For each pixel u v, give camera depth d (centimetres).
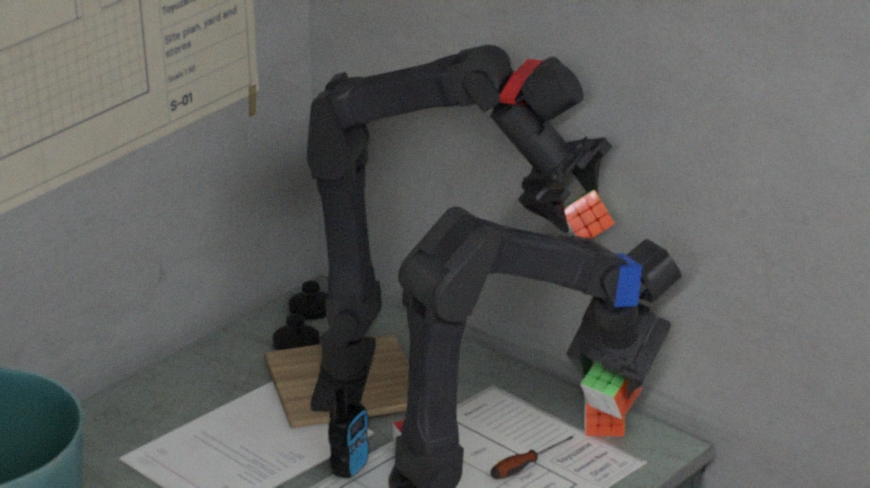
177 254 337.1
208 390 330.1
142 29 316.5
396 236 347.8
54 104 308.2
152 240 332.0
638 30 298.9
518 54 315.6
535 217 325.3
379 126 341.1
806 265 294.0
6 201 307.2
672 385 318.9
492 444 316.0
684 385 317.2
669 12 294.1
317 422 320.5
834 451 302.6
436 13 323.8
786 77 284.9
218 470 310.9
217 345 341.6
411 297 278.0
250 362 337.0
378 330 344.8
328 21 340.2
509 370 333.7
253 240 349.2
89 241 322.2
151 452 315.2
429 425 282.3
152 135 324.8
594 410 315.3
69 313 323.6
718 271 304.9
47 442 292.0
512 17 313.8
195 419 323.2
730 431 314.4
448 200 336.6
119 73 315.8
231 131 337.7
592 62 306.6
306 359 334.6
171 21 320.5
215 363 336.9
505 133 301.4
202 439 317.9
